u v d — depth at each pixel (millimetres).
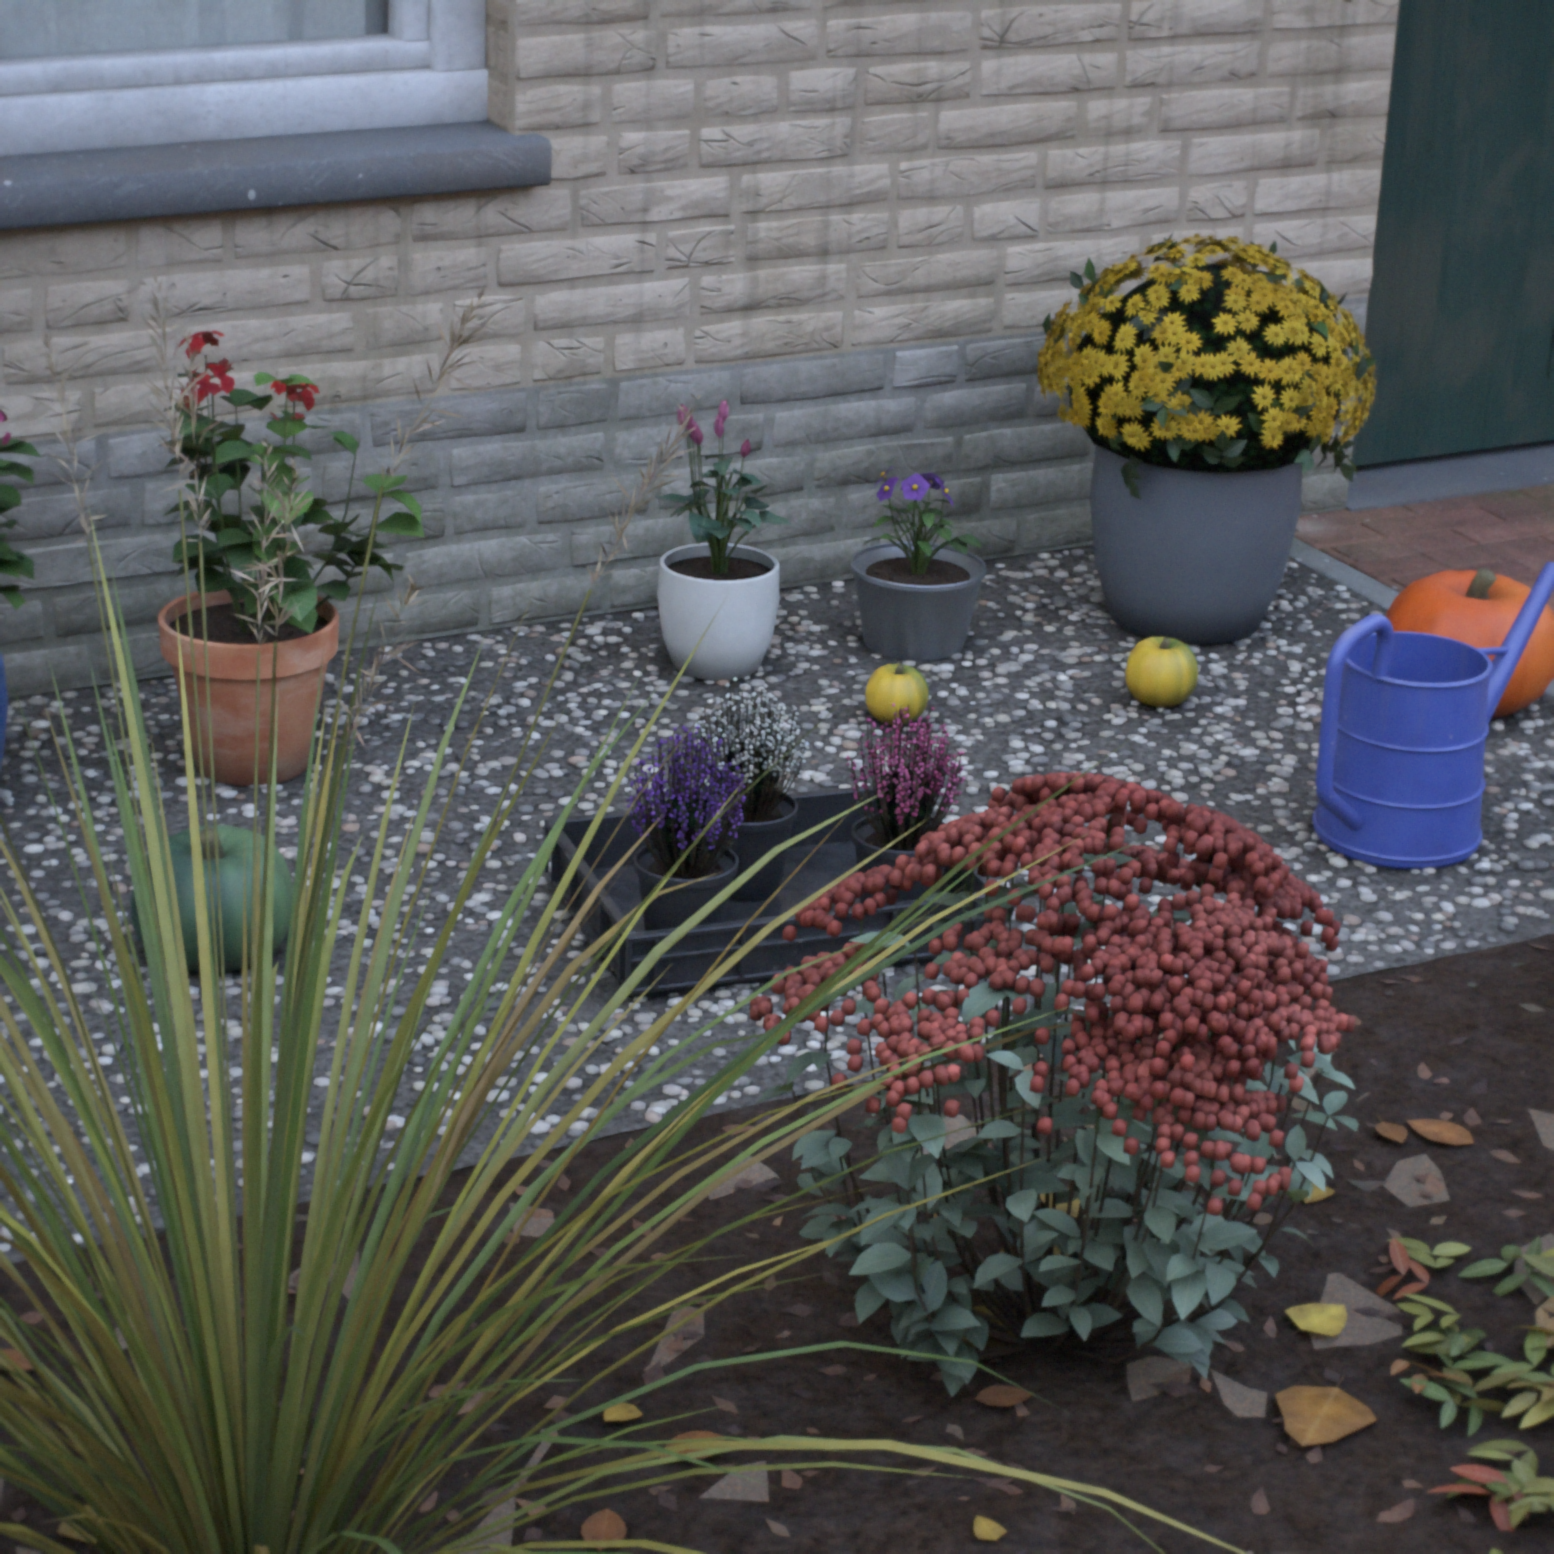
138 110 3983
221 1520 2360
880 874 2814
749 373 4395
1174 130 4564
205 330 4030
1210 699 4223
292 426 3854
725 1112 3210
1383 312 4987
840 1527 2616
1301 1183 2793
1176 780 3979
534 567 4352
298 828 3767
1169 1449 2725
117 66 3971
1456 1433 2765
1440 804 3753
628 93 4173
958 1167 2712
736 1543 2589
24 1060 2509
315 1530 2251
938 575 4329
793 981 2712
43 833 3734
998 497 4646
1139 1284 2714
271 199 3966
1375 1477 2702
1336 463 4367
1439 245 4990
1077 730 4124
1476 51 4894
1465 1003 3485
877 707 4089
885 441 4531
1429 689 3705
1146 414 4227
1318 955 3568
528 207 4166
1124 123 4523
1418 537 4838
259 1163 2084
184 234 3974
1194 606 4352
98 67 3961
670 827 3425
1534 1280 2956
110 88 3980
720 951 3412
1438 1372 2824
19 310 3917
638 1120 3188
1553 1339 2857
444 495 4257
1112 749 4063
